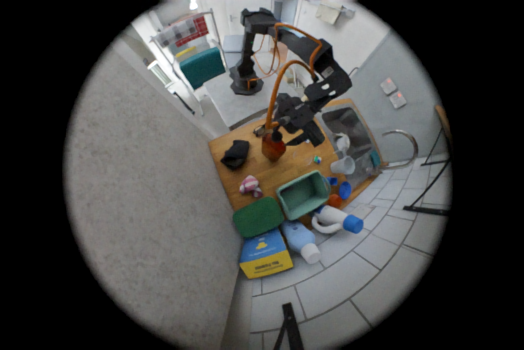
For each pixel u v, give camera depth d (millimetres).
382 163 469
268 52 1707
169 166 174
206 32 517
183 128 281
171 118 221
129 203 69
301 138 220
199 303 68
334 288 111
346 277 119
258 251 263
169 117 212
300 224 356
